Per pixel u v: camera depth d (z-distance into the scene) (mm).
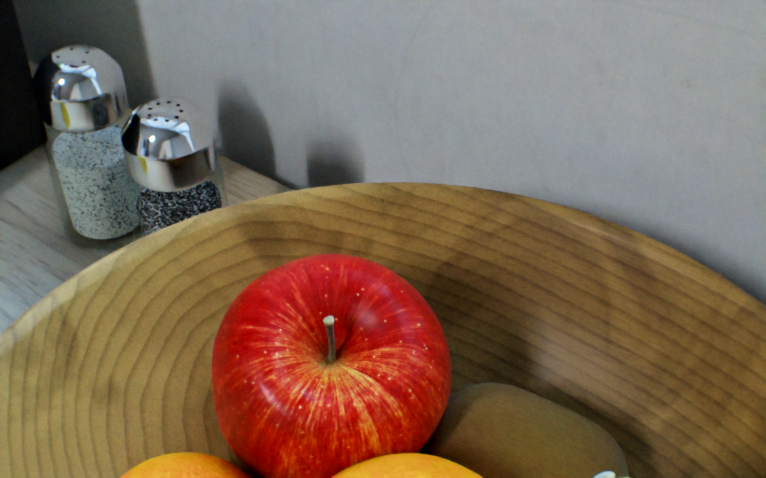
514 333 370
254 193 488
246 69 489
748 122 347
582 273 359
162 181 385
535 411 321
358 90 451
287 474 307
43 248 458
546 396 364
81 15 545
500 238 367
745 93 341
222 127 527
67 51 413
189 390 353
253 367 295
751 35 329
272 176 526
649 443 345
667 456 341
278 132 502
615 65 365
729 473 326
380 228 369
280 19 455
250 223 359
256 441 298
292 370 296
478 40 396
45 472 314
